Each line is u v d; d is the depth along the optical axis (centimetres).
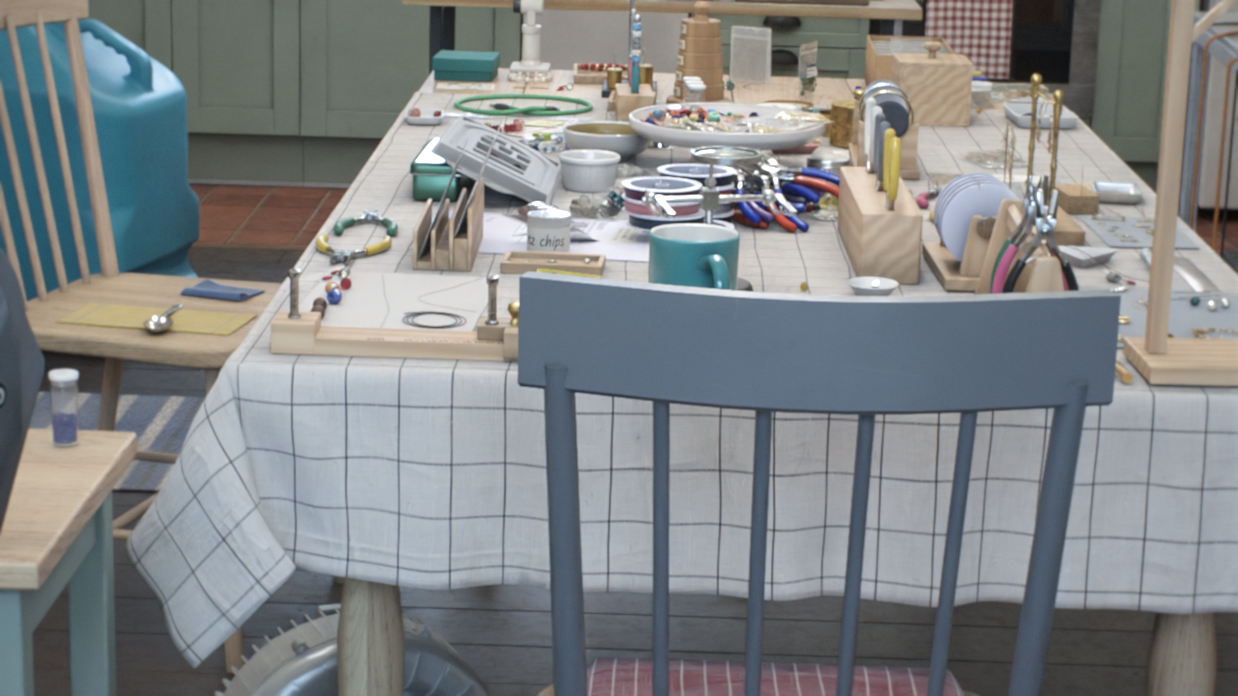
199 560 213.6
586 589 216.3
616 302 174.0
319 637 272.0
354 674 228.1
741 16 686.4
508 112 349.2
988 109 368.9
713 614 377.1
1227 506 213.8
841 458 214.1
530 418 213.2
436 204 285.0
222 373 212.9
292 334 216.6
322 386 212.6
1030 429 212.5
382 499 215.6
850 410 172.7
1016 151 331.9
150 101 519.3
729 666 222.3
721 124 307.5
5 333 57.8
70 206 373.0
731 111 320.4
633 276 251.1
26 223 360.7
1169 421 211.9
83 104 376.3
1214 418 211.8
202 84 693.8
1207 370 213.9
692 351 173.1
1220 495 213.5
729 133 297.9
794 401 172.7
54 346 346.2
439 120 338.6
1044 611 182.6
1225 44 485.0
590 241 266.8
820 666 223.0
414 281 245.1
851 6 489.2
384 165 308.5
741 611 378.7
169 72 538.2
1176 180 214.5
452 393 212.7
